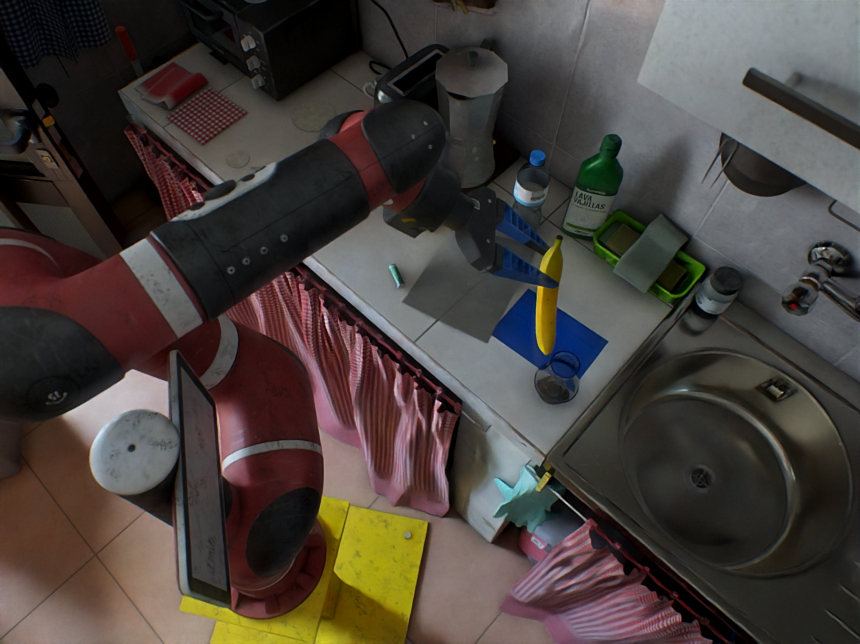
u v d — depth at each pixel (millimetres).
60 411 510
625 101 1092
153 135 1559
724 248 1147
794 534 1127
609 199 1157
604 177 1114
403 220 821
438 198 786
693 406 1266
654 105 1054
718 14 513
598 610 1353
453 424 1183
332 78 1498
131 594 1723
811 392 1119
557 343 1159
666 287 1190
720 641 1482
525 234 910
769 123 543
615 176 1110
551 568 1346
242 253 541
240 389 846
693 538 1142
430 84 1221
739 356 1157
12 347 473
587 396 1109
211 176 1377
